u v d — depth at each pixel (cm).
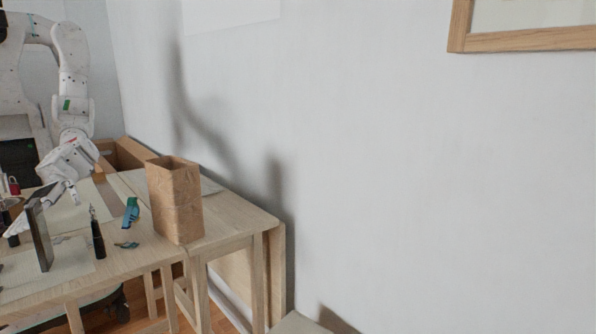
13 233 72.8
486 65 51.9
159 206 83.1
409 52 61.6
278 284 104.4
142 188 118.4
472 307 61.2
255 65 102.4
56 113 110.4
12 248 80.2
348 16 71.1
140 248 80.3
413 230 68.3
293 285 109.0
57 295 63.7
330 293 94.2
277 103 97.1
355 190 79.1
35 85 222.8
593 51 41.9
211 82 128.4
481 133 54.4
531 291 52.8
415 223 67.6
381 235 75.3
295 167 96.1
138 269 72.7
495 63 50.8
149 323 154.6
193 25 131.3
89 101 117.8
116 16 221.6
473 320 61.5
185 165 84.9
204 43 126.9
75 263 74.0
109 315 148.3
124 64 228.4
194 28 131.1
